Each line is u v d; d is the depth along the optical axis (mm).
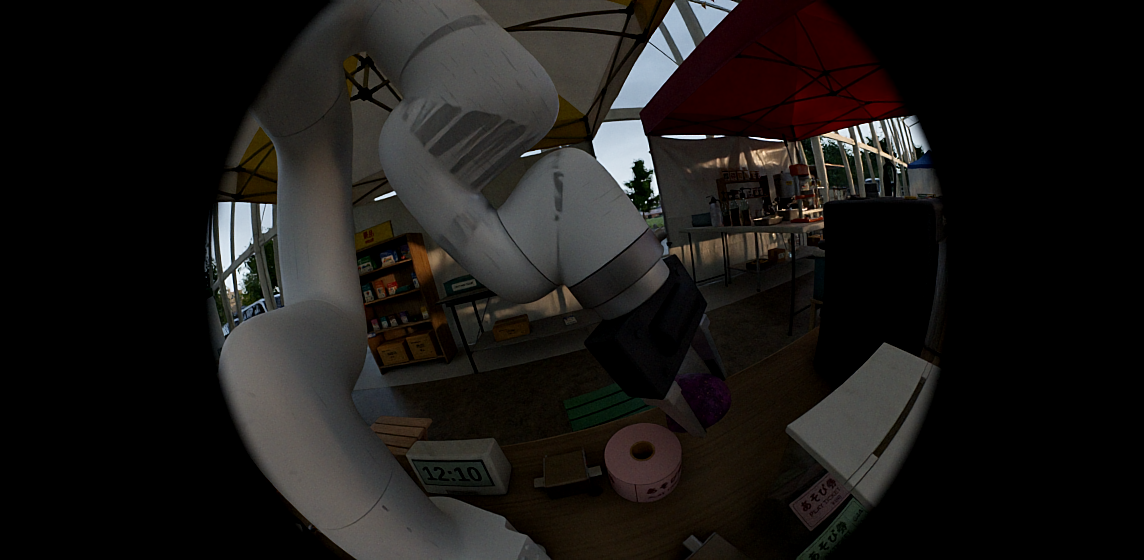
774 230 1309
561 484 207
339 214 145
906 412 102
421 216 120
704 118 2514
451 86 90
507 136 118
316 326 87
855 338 191
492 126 109
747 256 2958
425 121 95
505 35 94
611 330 150
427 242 2332
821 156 3562
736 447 218
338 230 145
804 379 268
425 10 65
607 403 720
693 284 200
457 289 1901
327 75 68
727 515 144
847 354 204
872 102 1158
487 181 144
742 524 128
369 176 2063
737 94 2127
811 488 120
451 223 124
